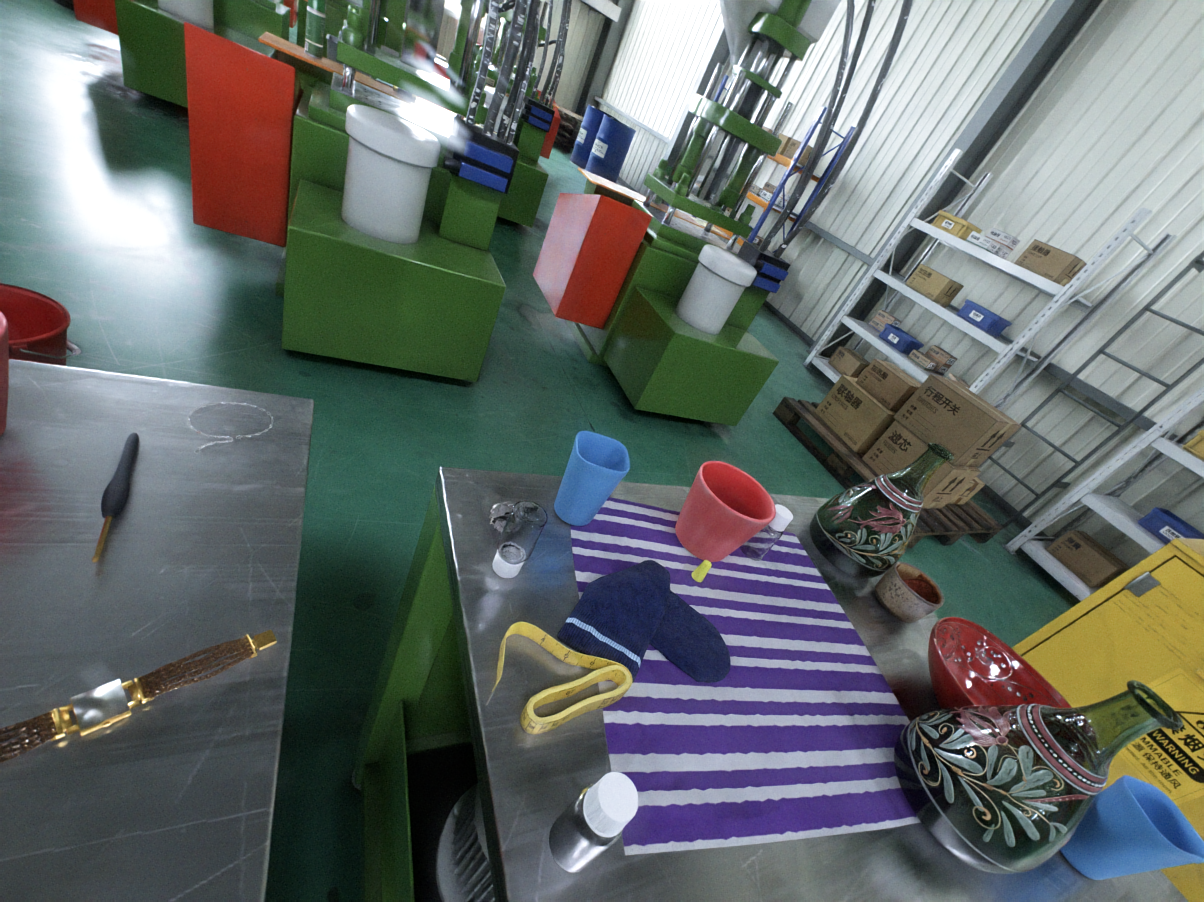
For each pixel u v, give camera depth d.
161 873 0.274
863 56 5.411
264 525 0.450
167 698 0.331
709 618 0.585
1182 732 1.157
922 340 4.632
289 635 0.389
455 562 0.503
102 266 1.867
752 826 0.421
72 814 0.277
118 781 0.293
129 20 2.933
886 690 0.614
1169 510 3.237
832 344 4.802
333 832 0.938
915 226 4.084
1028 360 3.745
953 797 0.456
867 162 5.273
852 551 0.744
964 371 4.297
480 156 1.861
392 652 0.748
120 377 0.509
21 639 0.324
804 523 0.846
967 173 4.388
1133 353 3.440
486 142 1.878
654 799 0.405
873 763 0.522
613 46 10.233
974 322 3.765
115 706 0.312
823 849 0.432
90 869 0.265
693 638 0.539
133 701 0.318
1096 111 3.727
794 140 5.408
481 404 2.177
